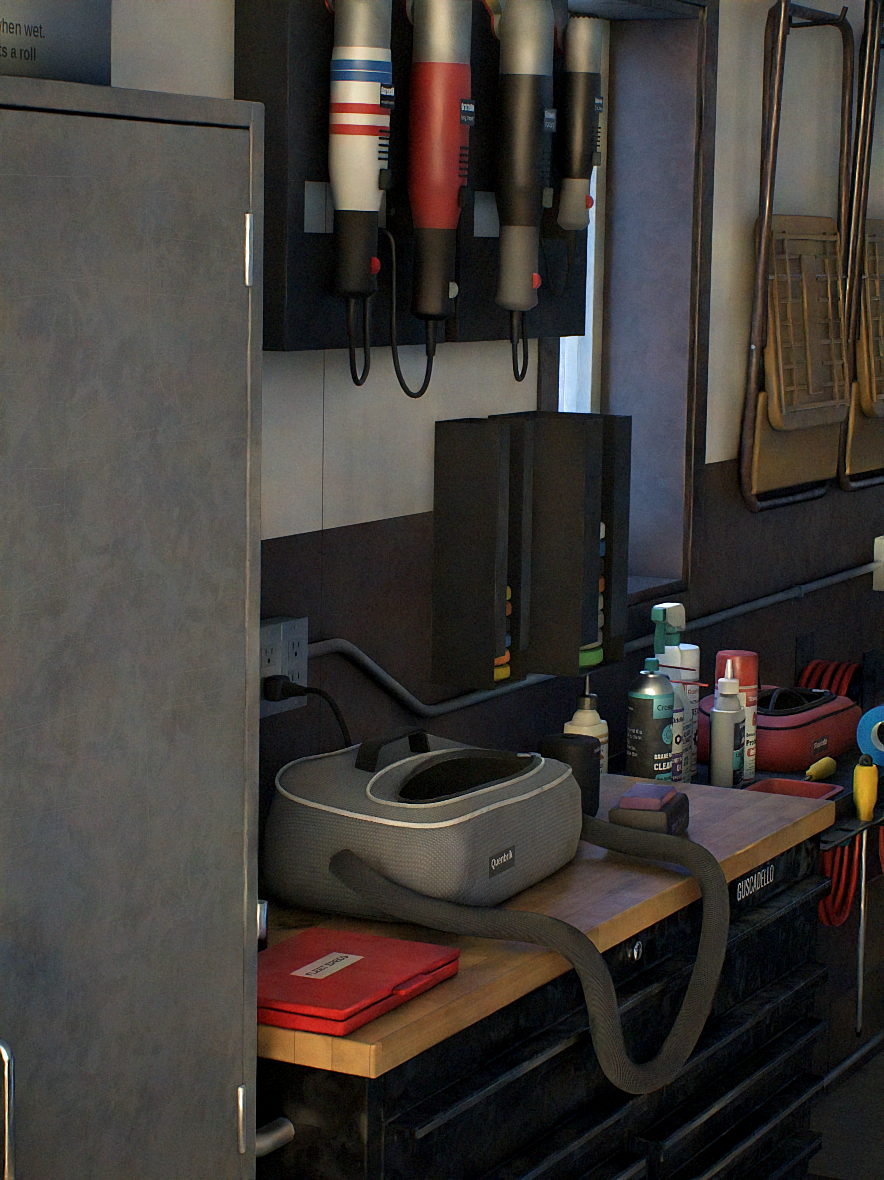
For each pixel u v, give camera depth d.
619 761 4.037
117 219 2.029
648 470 4.396
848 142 4.795
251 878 2.282
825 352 4.733
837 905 5.033
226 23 3.033
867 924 5.421
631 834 3.081
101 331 2.021
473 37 3.418
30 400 1.948
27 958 1.998
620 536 3.767
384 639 3.485
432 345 3.301
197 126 2.119
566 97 3.630
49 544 1.983
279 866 2.821
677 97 4.300
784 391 4.523
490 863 2.808
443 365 3.574
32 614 1.971
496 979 2.583
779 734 4.042
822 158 4.839
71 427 1.996
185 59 2.964
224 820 2.235
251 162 2.195
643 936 2.940
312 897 2.807
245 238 2.192
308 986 2.454
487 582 3.553
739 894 3.199
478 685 3.576
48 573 1.985
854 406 4.935
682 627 3.892
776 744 4.045
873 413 4.970
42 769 1.997
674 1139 2.987
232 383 2.194
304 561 3.284
